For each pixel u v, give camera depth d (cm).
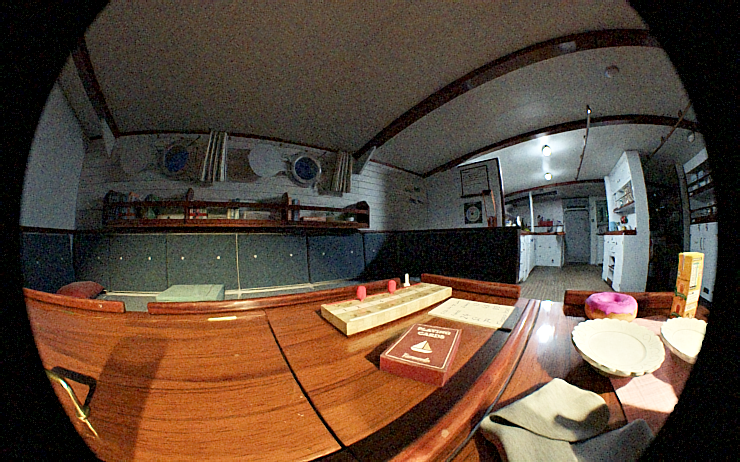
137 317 15.9
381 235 220.9
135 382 5.7
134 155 69.7
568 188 314.5
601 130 91.5
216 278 118.9
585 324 12.4
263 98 106.6
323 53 81.1
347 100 126.3
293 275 157.3
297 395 12.6
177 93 67.9
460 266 164.3
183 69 54.1
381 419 10.5
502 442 5.5
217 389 10.6
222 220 116.0
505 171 267.5
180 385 8.9
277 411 10.3
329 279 176.7
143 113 62.2
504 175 285.0
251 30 52.2
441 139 187.2
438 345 18.1
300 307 35.3
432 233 194.4
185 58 47.9
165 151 92.3
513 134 161.4
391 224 239.7
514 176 286.7
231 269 127.2
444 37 68.6
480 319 26.2
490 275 136.9
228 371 13.6
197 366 12.5
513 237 128.0
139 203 74.0
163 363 10.4
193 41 40.7
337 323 26.0
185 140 104.6
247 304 30.6
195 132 109.4
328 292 40.8
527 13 32.6
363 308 29.5
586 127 97.1
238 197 138.7
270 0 38.3
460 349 19.4
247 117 120.1
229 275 125.6
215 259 120.4
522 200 443.1
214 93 85.0
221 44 52.6
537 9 26.5
